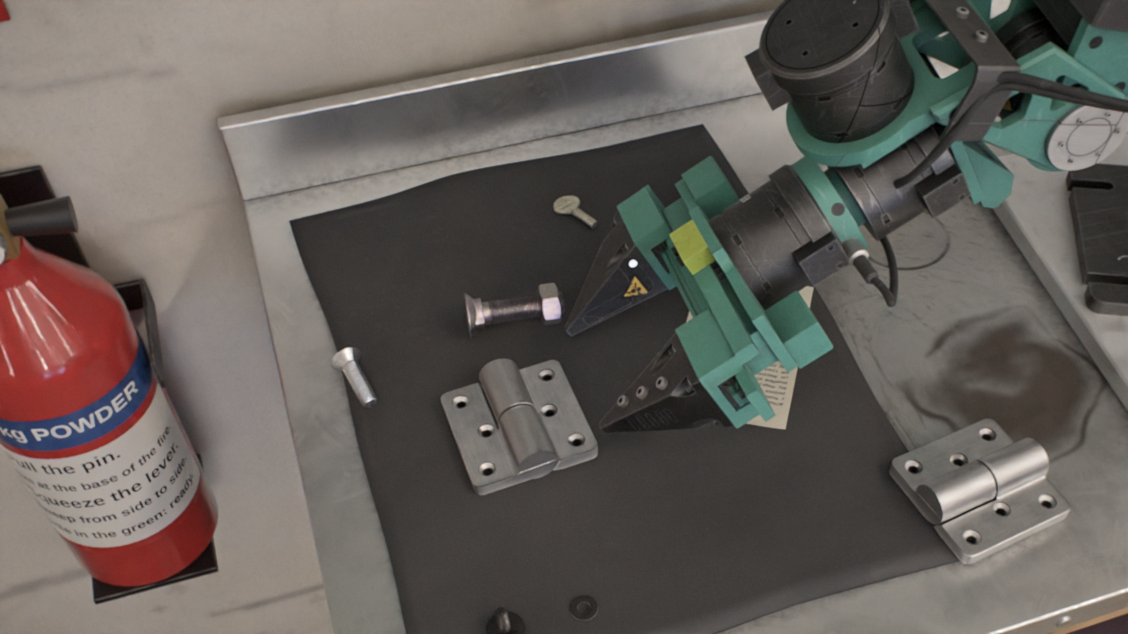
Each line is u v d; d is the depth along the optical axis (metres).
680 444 0.679
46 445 0.776
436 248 0.774
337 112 0.777
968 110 0.557
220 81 0.764
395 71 0.800
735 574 0.622
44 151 0.759
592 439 0.666
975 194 0.627
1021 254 0.780
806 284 0.637
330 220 0.789
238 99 0.777
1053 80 0.561
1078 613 0.625
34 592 1.066
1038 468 0.651
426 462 0.667
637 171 0.823
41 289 0.728
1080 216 0.765
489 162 0.832
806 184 0.614
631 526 0.643
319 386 0.705
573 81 0.820
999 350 0.727
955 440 0.671
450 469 0.665
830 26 0.550
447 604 0.612
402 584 0.619
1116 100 0.526
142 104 0.758
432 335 0.728
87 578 1.075
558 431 0.670
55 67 0.722
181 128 0.779
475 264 0.766
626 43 0.818
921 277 0.766
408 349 0.720
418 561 0.628
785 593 0.614
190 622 1.174
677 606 0.612
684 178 0.679
